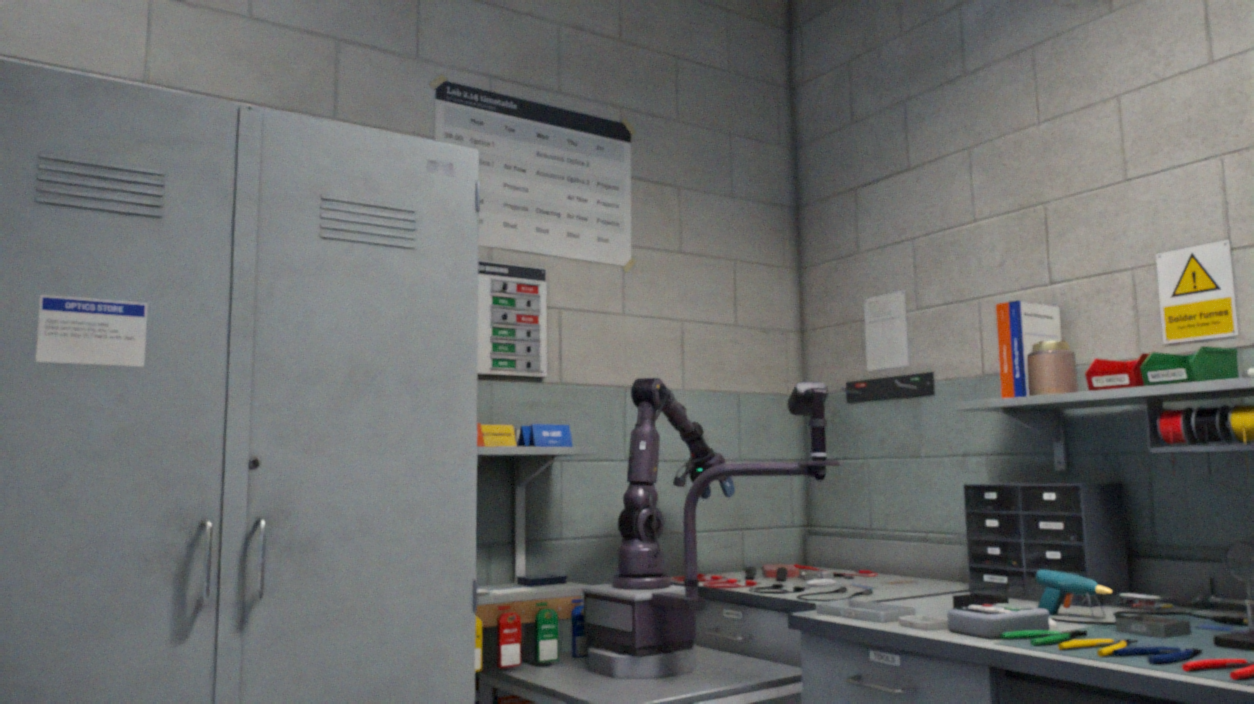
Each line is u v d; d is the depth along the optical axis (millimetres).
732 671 2043
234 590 1575
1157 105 2099
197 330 1593
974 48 2519
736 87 2981
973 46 2522
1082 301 2220
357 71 2304
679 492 2684
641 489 2117
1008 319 2160
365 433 1729
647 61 2798
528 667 2113
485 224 2444
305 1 2253
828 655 1856
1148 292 2091
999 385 2394
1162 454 2045
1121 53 2176
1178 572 1979
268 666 1594
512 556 2381
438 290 1838
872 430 2738
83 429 1486
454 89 2440
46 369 1468
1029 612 1635
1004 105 2430
